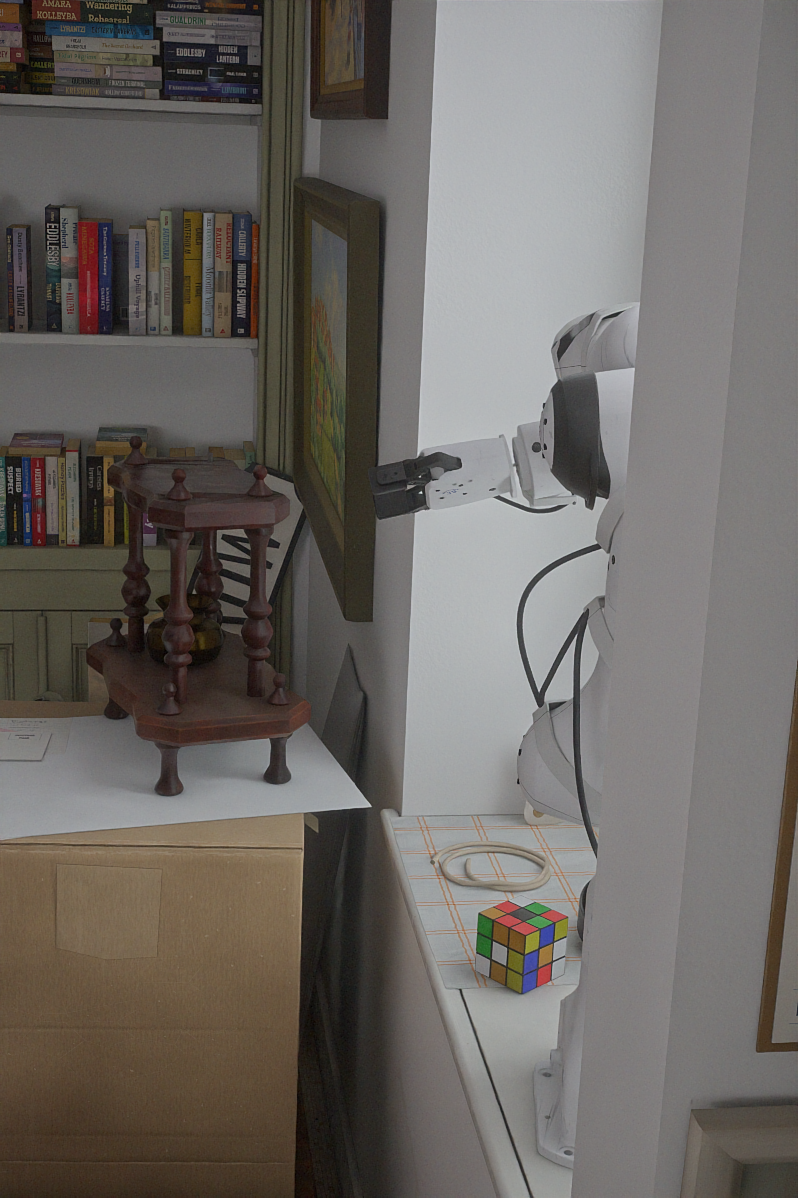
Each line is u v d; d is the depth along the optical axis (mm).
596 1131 1284
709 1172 1099
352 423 2552
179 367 3915
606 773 1256
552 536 2238
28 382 3878
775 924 1075
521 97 2078
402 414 2320
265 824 2144
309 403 3543
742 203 964
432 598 2239
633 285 2161
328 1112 3156
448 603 2244
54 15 3399
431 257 2116
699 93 1041
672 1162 1130
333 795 2242
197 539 3829
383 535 2516
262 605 2235
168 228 3590
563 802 1556
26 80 3590
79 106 3461
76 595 3734
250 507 2159
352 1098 2913
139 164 3780
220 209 3831
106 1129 2184
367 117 2467
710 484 1019
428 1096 2088
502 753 2314
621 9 2065
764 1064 1119
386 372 2485
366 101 2461
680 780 1078
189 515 2128
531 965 1844
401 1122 2321
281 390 3642
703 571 1032
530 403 2185
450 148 2083
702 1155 1093
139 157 3776
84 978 2124
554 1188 1510
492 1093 1657
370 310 2508
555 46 2067
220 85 3502
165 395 3929
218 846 2084
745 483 1006
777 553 1021
